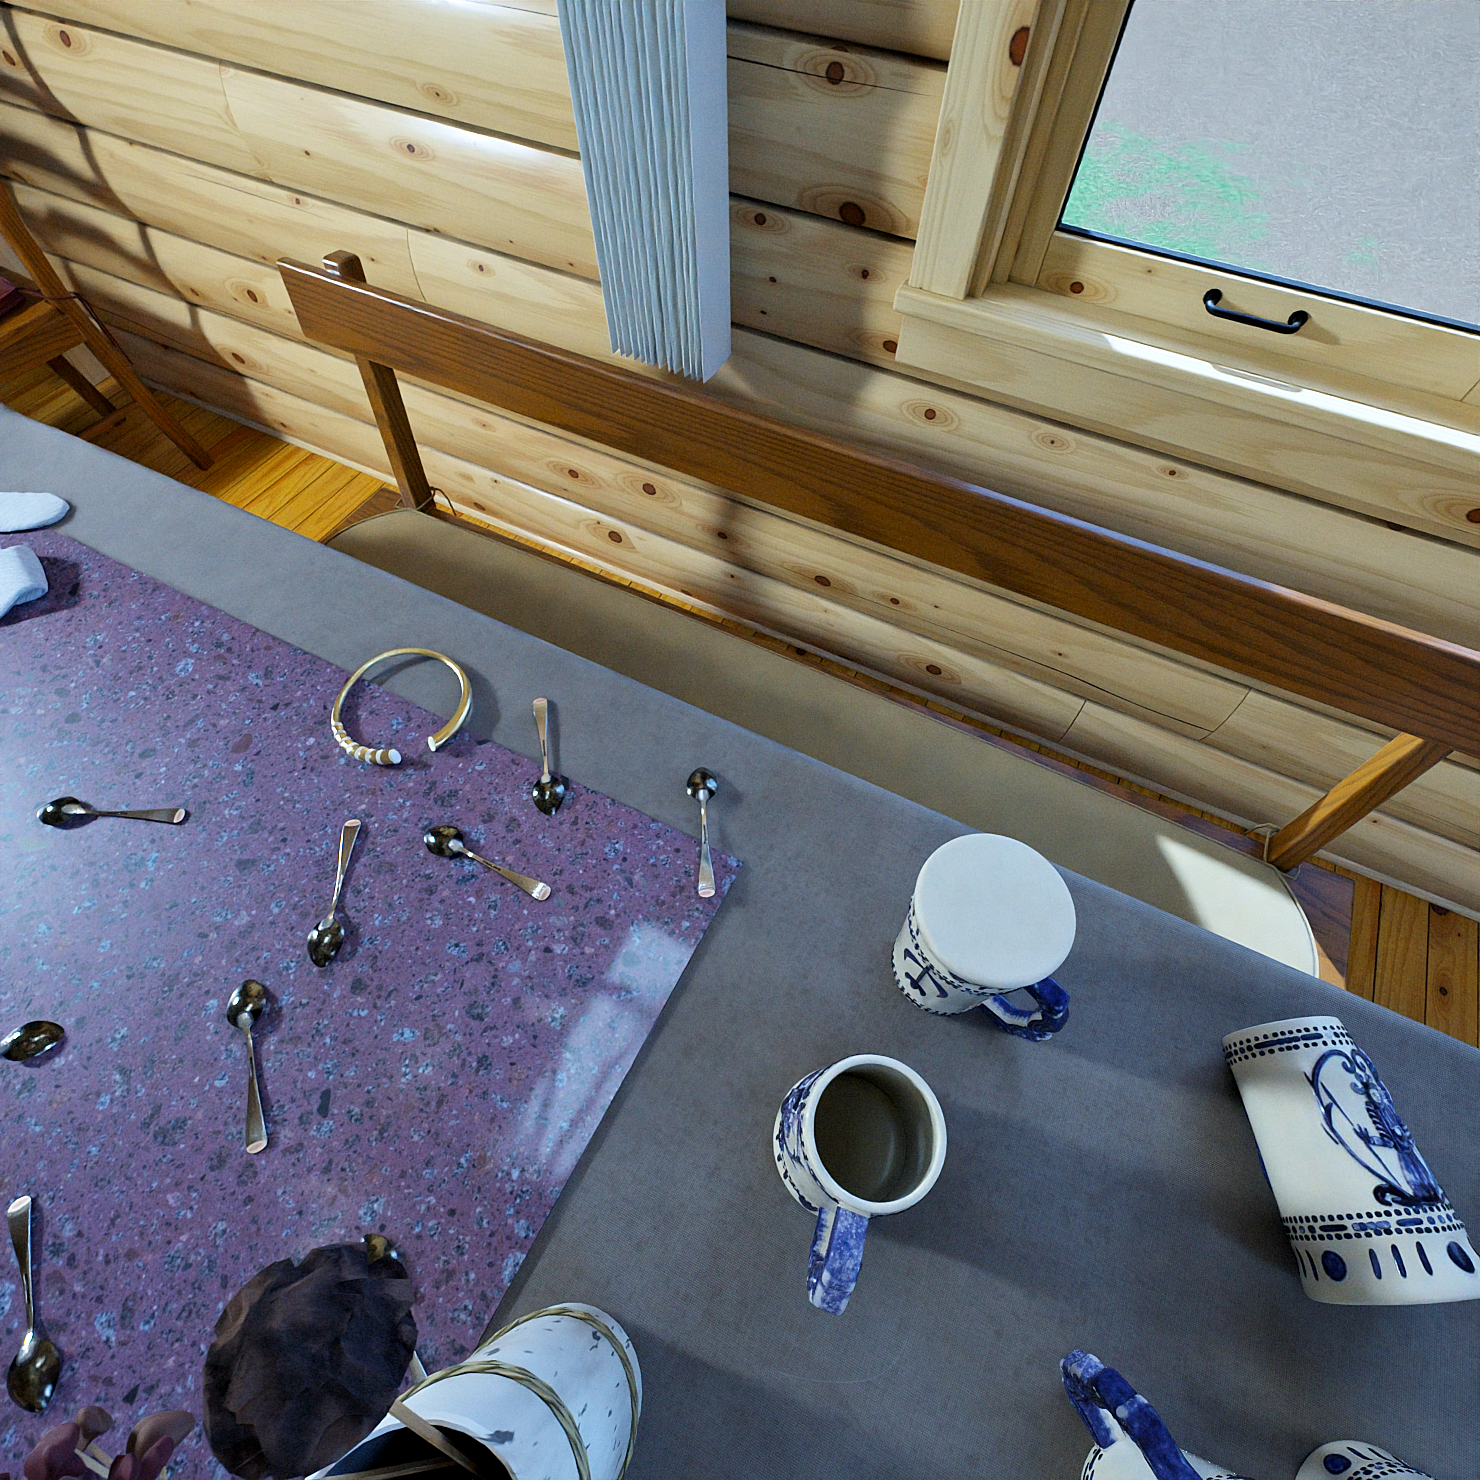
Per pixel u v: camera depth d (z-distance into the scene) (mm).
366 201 1313
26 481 913
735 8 856
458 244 1307
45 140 1569
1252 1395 489
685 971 623
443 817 688
